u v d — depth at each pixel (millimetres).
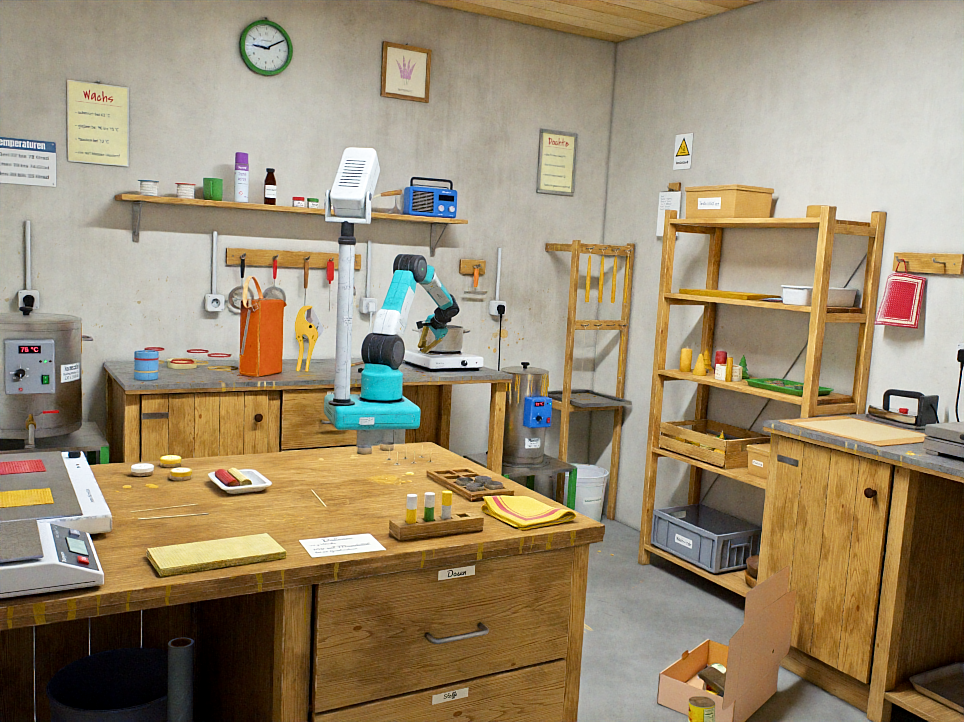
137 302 3593
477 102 4241
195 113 3607
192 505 1716
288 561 1443
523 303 4526
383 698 1565
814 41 3513
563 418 4423
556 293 4620
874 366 3300
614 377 4656
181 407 3168
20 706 1955
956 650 2874
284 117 3790
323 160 3901
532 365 4605
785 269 3657
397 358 3048
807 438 2859
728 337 3942
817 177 3510
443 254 4259
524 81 4354
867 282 3268
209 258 3713
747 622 2571
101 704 1986
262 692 1646
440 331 3586
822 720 2698
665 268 3822
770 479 3042
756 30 3773
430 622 1582
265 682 1627
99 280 3511
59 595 1260
